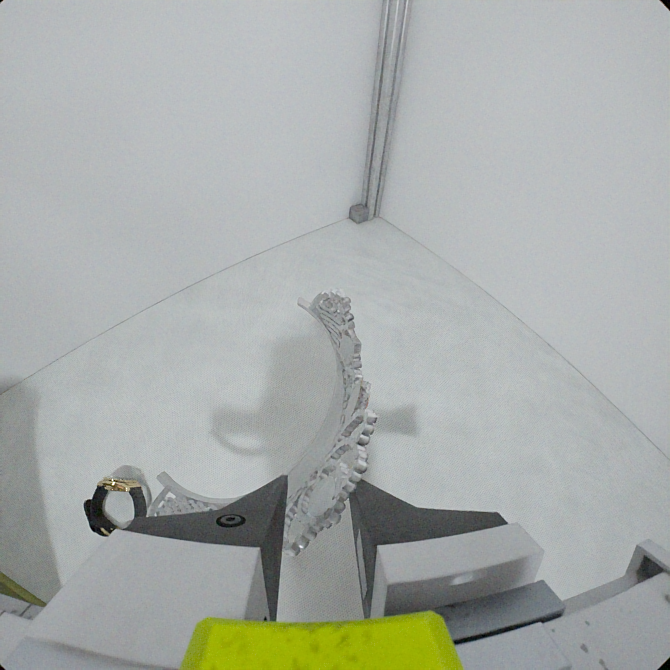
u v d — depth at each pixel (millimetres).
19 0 105
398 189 477
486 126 295
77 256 271
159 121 238
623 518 225
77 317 316
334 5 240
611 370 303
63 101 169
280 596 199
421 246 501
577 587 190
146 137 241
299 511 108
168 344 353
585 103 196
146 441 275
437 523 64
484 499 253
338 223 532
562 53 185
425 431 299
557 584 195
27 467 235
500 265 391
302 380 333
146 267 347
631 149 185
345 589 205
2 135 152
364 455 100
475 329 389
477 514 65
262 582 52
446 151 362
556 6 163
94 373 319
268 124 318
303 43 260
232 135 301
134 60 183
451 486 263
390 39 289
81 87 171
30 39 124
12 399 282
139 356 340
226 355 348
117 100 198
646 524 217
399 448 288
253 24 217
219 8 189
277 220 444
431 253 490
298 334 372
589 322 308
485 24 219
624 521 223
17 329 261
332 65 301
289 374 337
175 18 176
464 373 345
